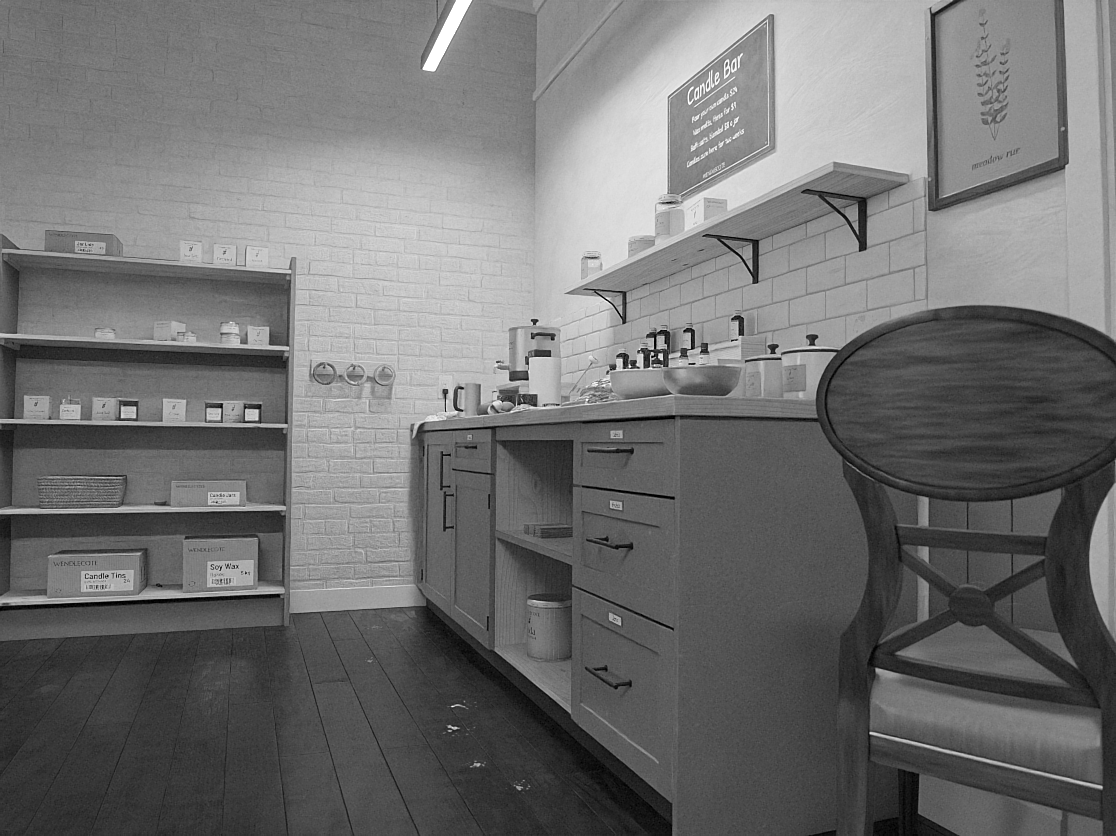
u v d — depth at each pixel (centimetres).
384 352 401.3
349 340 395.6
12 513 319.0
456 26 315.3
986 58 165.5
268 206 383.9
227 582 348.8
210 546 346.6
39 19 351.6
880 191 192.5
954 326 97.7
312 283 390.1
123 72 363.2
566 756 209.5
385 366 392.1
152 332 364.6
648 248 260.7
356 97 400.0
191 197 372.0
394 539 400.4
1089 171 143.3
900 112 188.9
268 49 385.8
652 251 258.0
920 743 107.5
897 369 103.4
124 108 363.0
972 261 169.3
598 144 354.3
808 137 220.5
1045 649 96.7
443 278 412.9
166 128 369.1
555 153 404.0
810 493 169.1
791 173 227.2
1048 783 96.9
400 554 401.2
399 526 401.4
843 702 114.8
